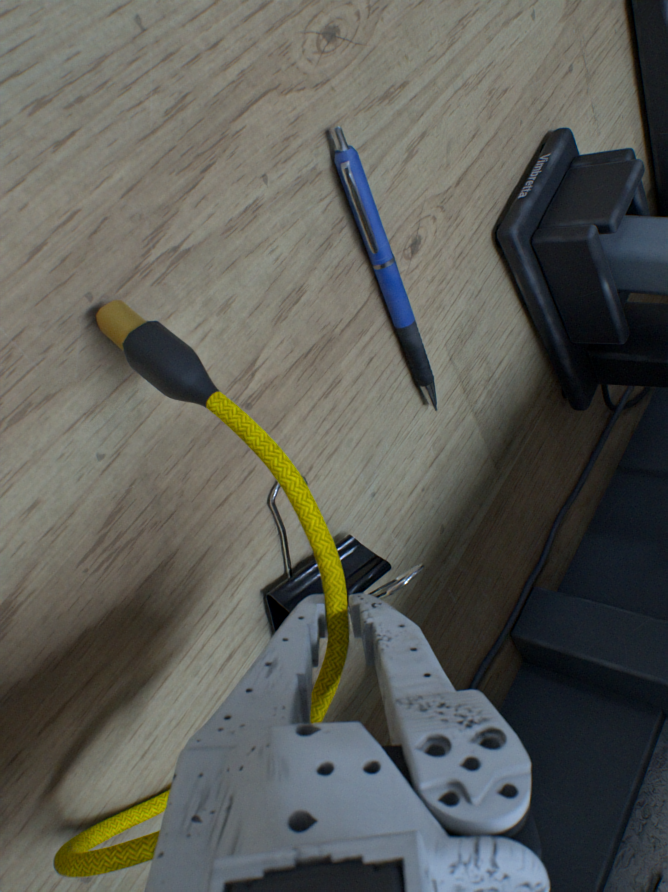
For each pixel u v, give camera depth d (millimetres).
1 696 223
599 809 405
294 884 98
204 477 271
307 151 290
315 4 283
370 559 317
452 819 120
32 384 218
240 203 268
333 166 301
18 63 204
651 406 600
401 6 321
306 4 280
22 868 235
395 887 95
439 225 361
